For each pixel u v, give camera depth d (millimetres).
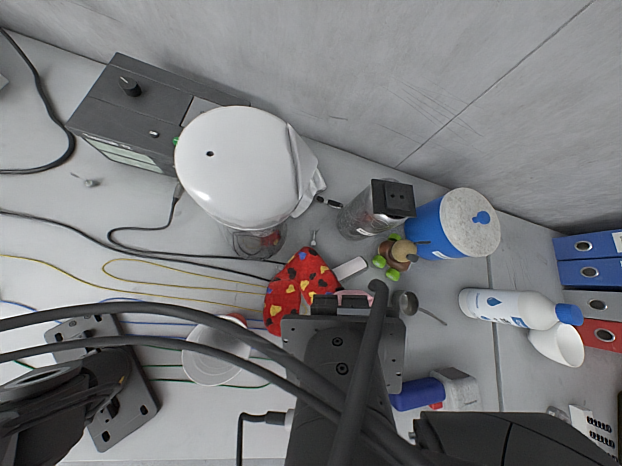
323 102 384
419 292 458
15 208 296
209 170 125
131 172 351
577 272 581
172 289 326
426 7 238
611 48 244
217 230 368
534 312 351
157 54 351
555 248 639
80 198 321
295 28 280
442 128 393
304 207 425
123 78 285
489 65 282
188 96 321
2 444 134
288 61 324
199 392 304
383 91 343
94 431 256
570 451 68
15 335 265
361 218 335
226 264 358
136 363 285
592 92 291
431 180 557
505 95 315
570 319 318
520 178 487
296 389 77
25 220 296
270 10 267
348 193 470
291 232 407
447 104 345
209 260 352
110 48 356
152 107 300
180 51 339
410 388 356
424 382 372
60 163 323
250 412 316
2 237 284
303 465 80
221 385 312
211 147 129
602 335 551
